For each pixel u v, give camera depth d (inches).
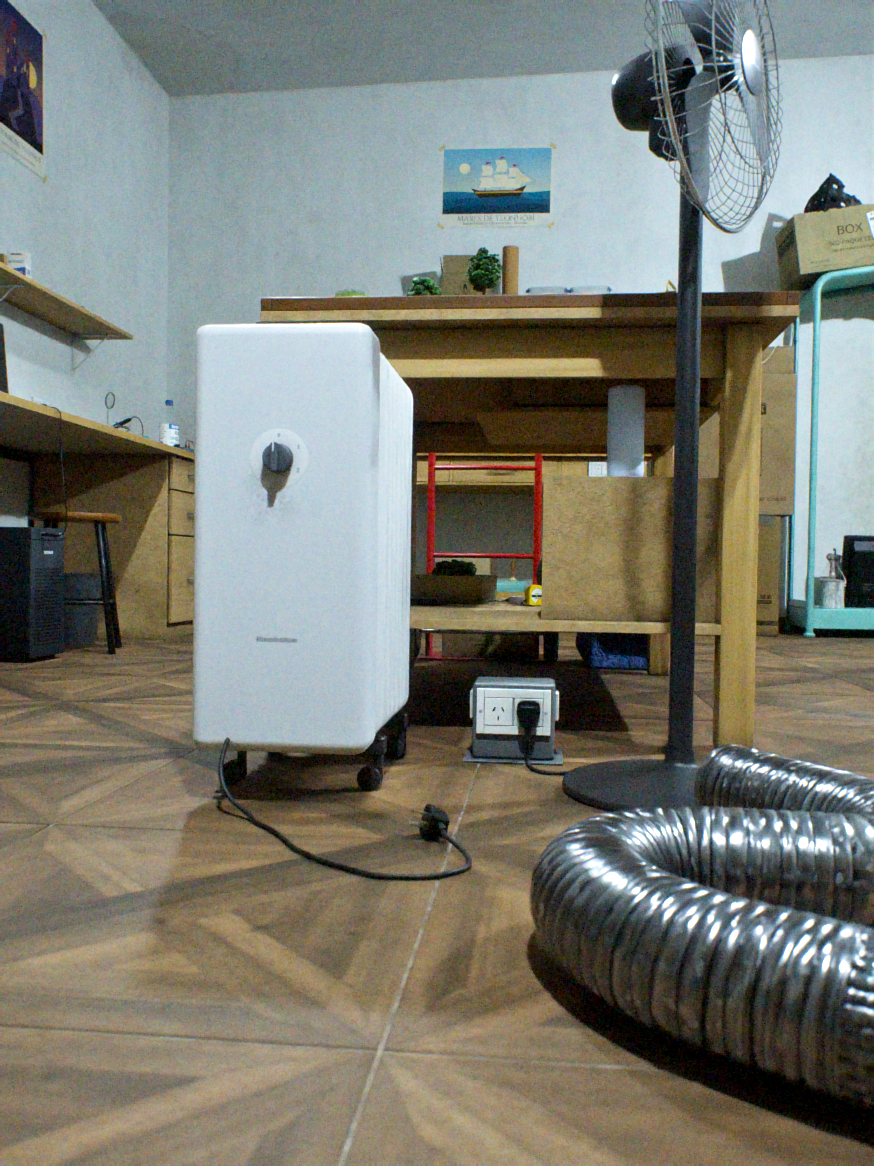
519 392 80.91
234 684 48.72
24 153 150.20
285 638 48.41
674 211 196.47
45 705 82.05
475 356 68.02
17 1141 20.66
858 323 193.42
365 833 44.61
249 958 30.39
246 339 48.27
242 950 31.00
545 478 69.64
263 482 48.32
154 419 201.58
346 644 48.11
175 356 207.41
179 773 56.60
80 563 152.16
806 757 64.28
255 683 48.61
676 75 51.71
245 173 205.02
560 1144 20.86
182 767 58.26
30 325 153.00
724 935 23.36
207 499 48.65
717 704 66.70
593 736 71.00
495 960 30.52
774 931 23.03
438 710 82.50
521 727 60.81
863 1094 20.92
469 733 71.46
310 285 204.18
